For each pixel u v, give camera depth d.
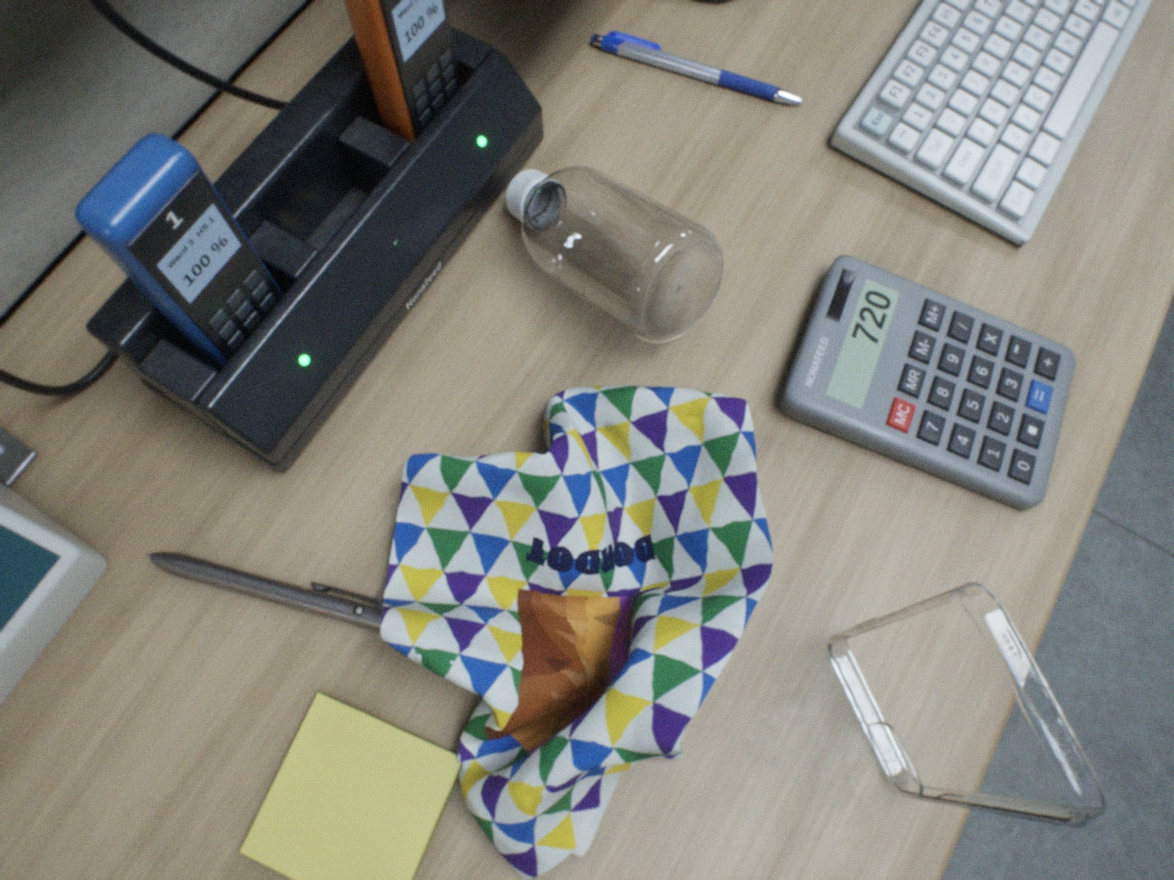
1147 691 1.100
